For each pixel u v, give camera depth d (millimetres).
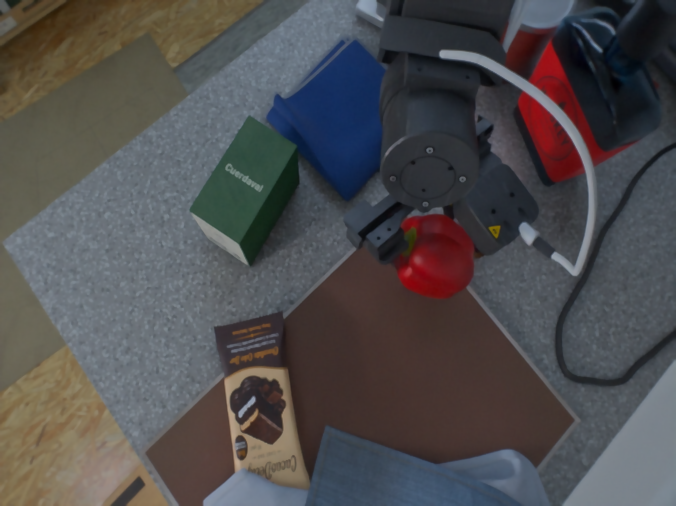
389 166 289
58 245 539
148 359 513
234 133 584
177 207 557
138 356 513
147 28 1652
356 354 522
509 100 614
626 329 547
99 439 1322
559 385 528
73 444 1315
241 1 1698
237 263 544
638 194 590
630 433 87
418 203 312
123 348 515
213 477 484
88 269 534
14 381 1346
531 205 344
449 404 513
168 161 570
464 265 463
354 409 507
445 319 536
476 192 341
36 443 1312
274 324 510
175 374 511
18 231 541
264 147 487
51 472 1296
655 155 572
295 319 528
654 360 540
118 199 556
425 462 490
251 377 486
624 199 581
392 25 286
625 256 569
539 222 574
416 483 479
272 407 480
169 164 570
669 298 559
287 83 604
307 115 582
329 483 473
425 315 536
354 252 550
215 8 1686
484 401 516
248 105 594
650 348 543
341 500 468
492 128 438
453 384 519
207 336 522
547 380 525
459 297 543
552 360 534
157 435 491
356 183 559
